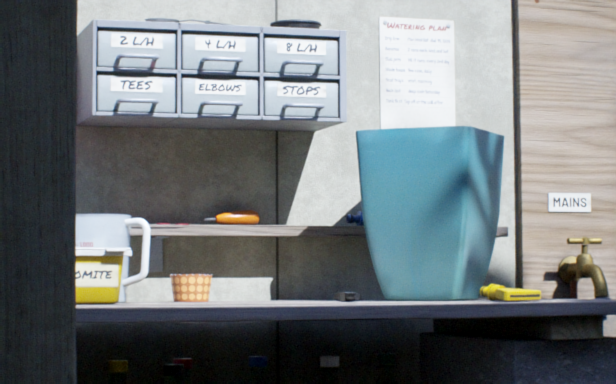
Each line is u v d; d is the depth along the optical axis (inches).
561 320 87.88
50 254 30.68
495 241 108.82
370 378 105.25
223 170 102.92
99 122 97.83
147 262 92.73
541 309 86.74
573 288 108.82
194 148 102.39
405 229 95.06
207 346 101.82
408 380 106.11
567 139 110.29
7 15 30.70
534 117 109.56
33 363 30.44
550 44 110.35
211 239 102.36
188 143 102.28
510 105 109.85
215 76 96.89
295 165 104.52
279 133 104.30
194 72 95.64
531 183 109.16
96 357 99.45
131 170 100.96
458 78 108.70
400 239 95.27
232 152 103.19
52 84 30.91
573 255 109.87
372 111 106.51
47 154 30.79
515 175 109.63
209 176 102.59
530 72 109.69
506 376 89.11
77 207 99.68
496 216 98.88
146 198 101.16
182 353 101.26
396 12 107.54
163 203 101.50
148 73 95.20
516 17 109.99
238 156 103.30
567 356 89.12
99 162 100.32
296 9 105.24
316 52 98.30
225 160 103.00
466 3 109.27
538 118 109.66
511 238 109.22
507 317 93.54
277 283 103.60
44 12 30.94
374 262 96.25
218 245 102.49
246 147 103.52
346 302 92.74
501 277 108.79
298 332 103.85
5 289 30.36
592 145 110.90
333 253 104.97
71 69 31.05
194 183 102.24
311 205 104.70
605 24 111.89
